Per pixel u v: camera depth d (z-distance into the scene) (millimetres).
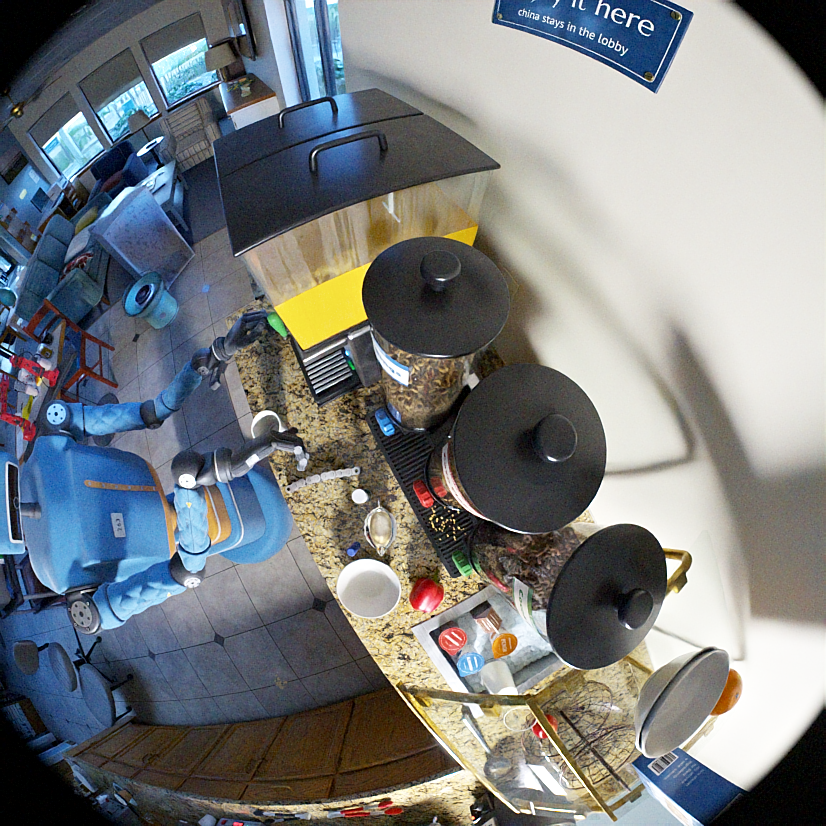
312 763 629
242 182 295
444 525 686
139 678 1053
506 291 248
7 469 211
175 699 1054
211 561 1430
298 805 364
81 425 491
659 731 129
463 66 285
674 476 342
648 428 370
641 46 89
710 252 179
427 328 232
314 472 733
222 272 2019
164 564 487
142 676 1067
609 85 155
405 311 236
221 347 652
